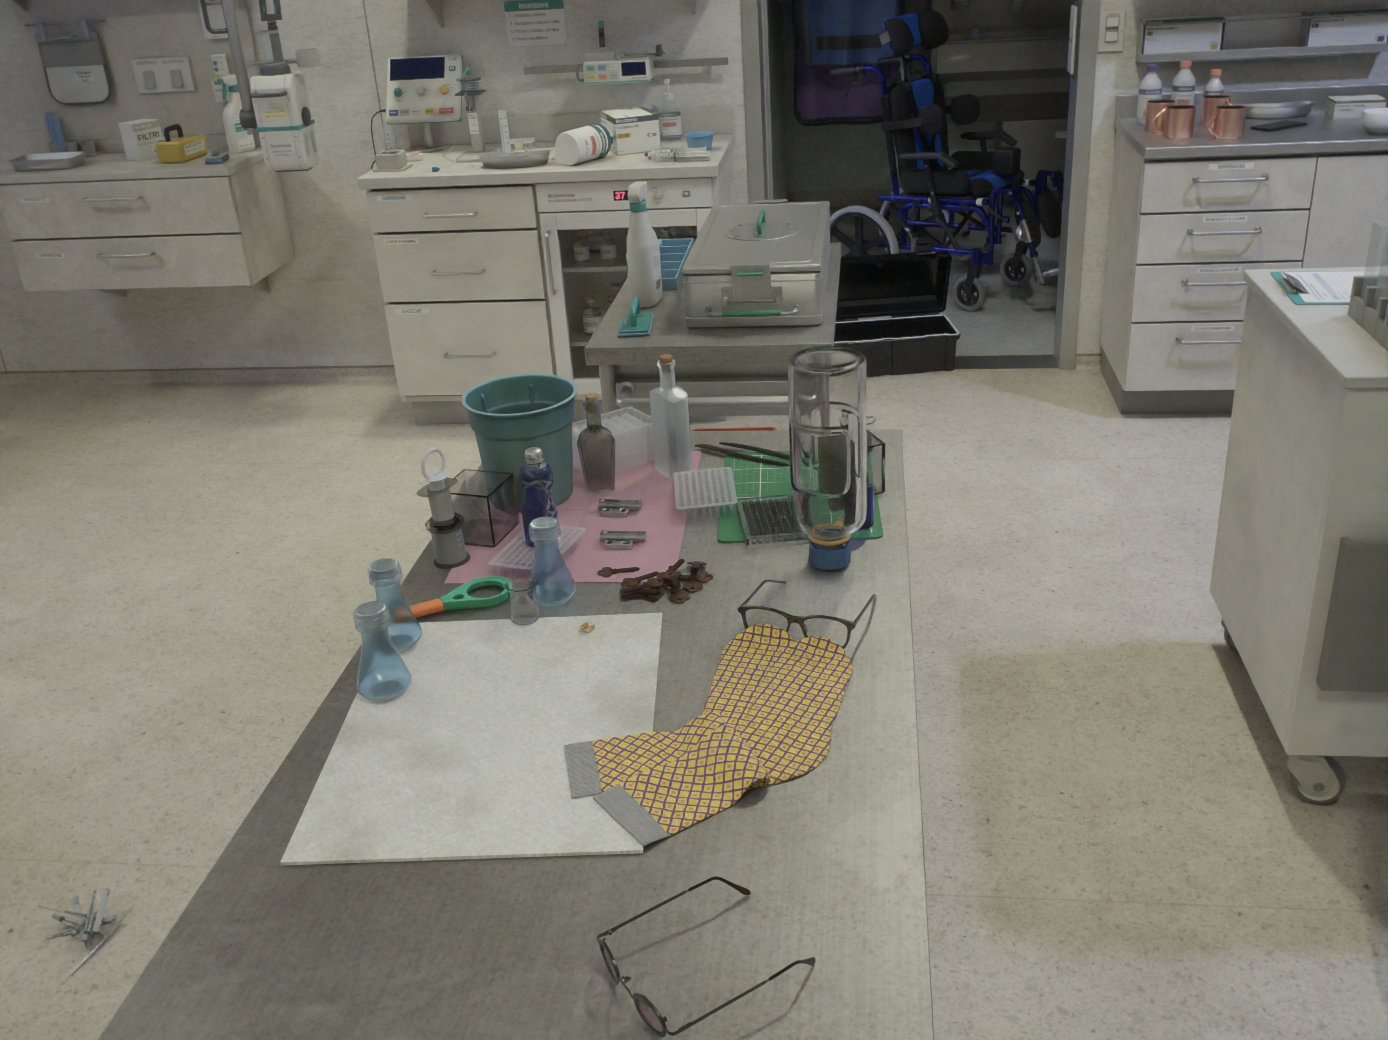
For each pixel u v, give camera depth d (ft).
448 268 14.370
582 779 4.192
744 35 14.659
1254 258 13.306
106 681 10.630
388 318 14.714
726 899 3.691
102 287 15.542
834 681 4.641
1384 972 7.099
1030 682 9.825
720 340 8.664
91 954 7.795
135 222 15.133
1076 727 9.279
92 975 7.655
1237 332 13.653
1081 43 14.270
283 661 10.749
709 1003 3.350
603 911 3.677
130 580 12.245
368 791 4.217
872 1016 3.281
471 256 14.278
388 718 4.590
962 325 17.643
